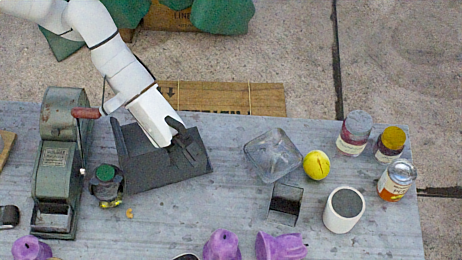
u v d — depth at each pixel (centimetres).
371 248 154.5
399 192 155.4
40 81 266.5
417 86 276.9
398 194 156.5
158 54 277.3
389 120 266.9
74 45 272.4
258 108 261.8
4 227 150.3
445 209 247.2
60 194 146.2
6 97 261.5
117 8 255.3
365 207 160.0
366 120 157.8
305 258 152.2
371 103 270.8
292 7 295.9
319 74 277.0
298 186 161.9
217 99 262.9
